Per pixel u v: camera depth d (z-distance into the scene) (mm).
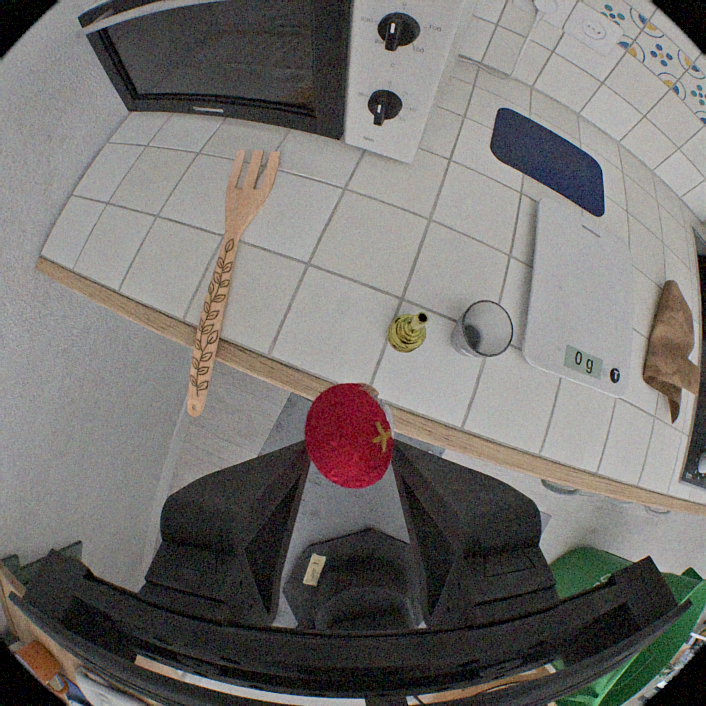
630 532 1177
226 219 336
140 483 899
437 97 299
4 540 284
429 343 337
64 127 264
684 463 329
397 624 287
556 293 335
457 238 357
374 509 416
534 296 333
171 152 358
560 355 325
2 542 276
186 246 339
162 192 348
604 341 331
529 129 394
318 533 407
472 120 392
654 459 332
